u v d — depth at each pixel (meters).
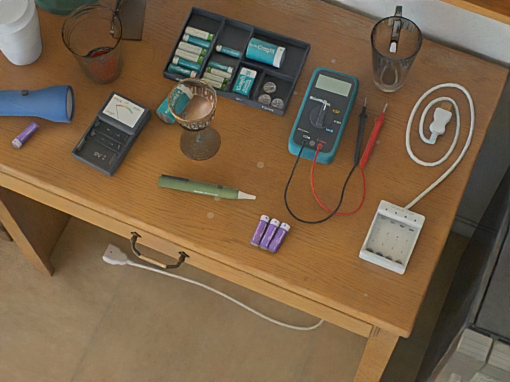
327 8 1.733
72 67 1.695
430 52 1.700
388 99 1.668
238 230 1.586
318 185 1.613
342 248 1.574
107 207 1.603
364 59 1.696
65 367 2.278
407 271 1.560
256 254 1.572
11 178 1.673
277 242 1.564
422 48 1.703
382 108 1.662
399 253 1.558
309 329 2.302
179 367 2.276
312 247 1.575
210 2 1.739
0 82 1.685
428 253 1.570
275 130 1.649
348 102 1.631
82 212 1.678
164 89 1.678
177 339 2.300
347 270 1.561
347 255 1.570
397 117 1.656
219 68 1.679
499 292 1.463
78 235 2.393
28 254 2.241
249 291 2.340
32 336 2.305
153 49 1.706
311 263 1.566
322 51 1.702
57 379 2.268
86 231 2.397
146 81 1.684
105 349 2.293
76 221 2.406
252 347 2.292
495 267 1.478
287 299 1.634
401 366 2.273
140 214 1.597
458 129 1.642
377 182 1.614
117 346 2.295
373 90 1.675
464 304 1.615
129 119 1.629
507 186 1.692
